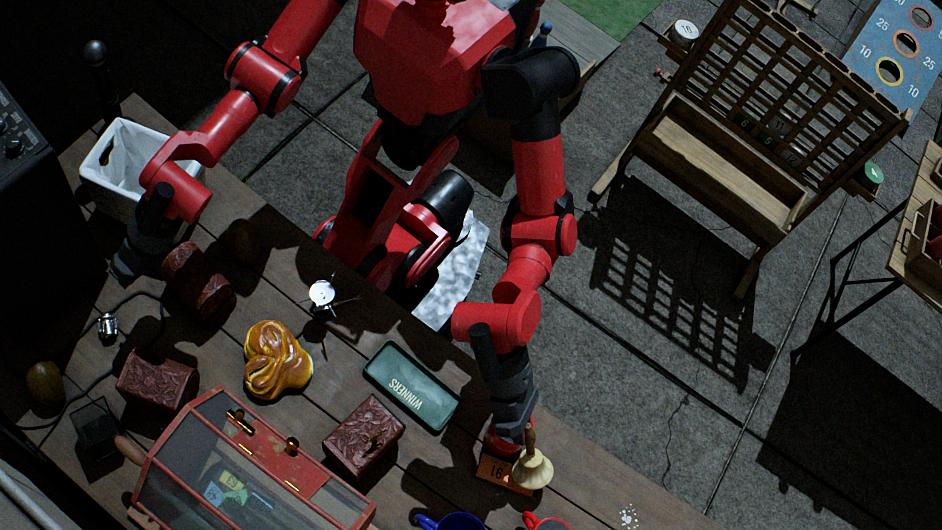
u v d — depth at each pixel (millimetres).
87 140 1230
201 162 1052
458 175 2074
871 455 2787
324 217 2191
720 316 2738
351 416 1221
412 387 1385
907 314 3209
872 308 3121
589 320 2493
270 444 986
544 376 2326
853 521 2623
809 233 3132
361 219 1567
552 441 1478
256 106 1097
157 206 933
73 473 1004
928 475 2879
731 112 2409
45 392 985
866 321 3070
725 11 2133
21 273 914
